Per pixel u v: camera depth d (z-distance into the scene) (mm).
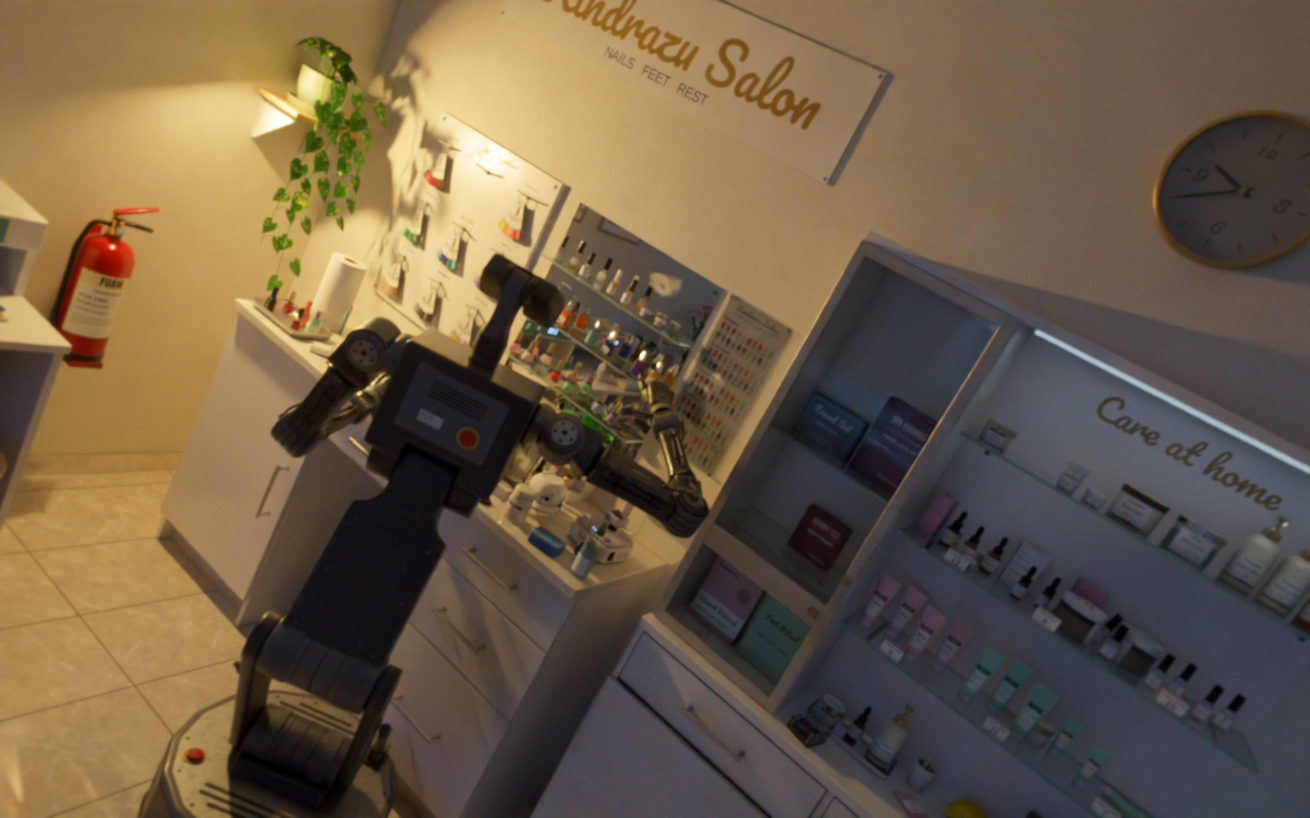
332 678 1652
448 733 2261
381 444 1732
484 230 2790
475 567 2227
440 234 2878
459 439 1717
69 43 2329
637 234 2540
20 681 2171
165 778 1834
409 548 1735
